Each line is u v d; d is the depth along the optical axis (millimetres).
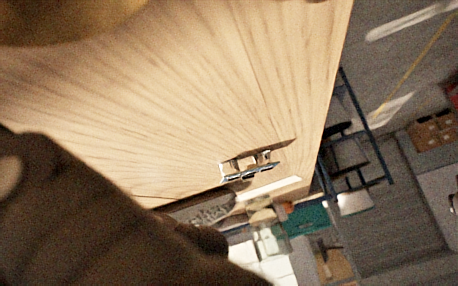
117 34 75
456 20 2415
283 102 156
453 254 6043
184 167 220
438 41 2712
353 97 2528
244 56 103
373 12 1928
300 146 278
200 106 129
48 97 91
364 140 6896
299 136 239
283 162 333
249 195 553
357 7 1821
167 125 138
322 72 135
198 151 192
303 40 104
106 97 100
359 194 2999
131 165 177
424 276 6083
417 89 4068
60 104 96
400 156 6853
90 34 54
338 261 3174
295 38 102
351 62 2560
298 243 7060
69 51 75
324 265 3202
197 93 117
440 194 6621
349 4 93
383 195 6792
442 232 6493
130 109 113
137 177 206
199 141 174
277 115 173
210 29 84
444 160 6715
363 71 2840
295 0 83
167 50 87
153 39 81
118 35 75
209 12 78
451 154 6706
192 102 123
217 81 113
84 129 117
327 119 2660
